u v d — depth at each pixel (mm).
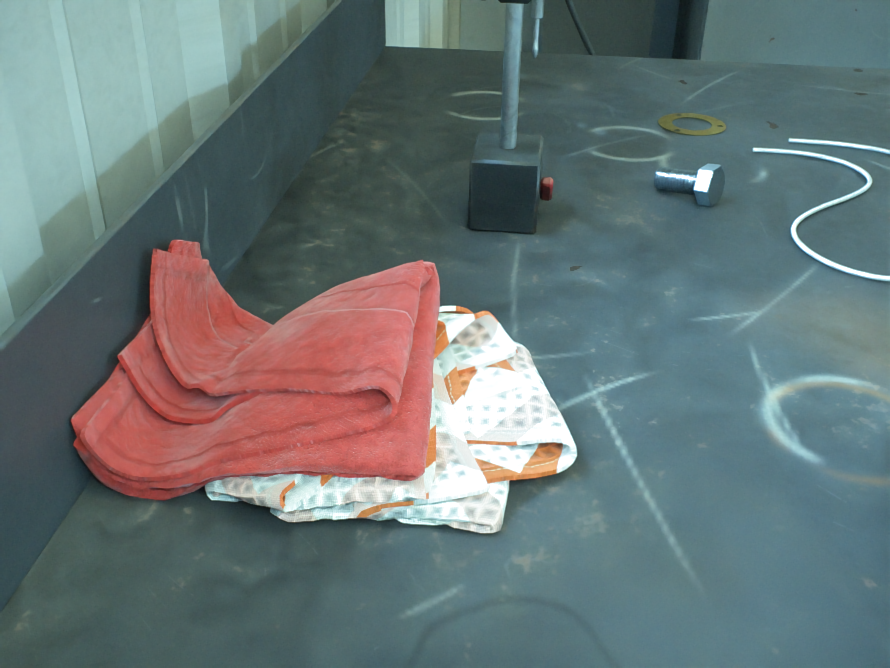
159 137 608
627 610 393
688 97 978
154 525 432
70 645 374
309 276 637
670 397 523
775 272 650
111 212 556
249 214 667
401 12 1486
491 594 399
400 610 391
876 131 897
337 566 412
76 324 431
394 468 421
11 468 386
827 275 648
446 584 404
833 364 553
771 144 864
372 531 430
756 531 434
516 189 679
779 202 752
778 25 1758
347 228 701
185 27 636
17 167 421
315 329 474
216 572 408
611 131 888
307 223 708
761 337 578
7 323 426
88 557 414
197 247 532
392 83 1006
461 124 899
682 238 694
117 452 442
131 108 572
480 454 457
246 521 435
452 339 494
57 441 422
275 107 709
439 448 453
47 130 479
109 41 537
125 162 569
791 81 1031
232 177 626
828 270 654
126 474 436
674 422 503
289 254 664
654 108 947
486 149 689
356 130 881
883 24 1735
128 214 479
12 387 382
